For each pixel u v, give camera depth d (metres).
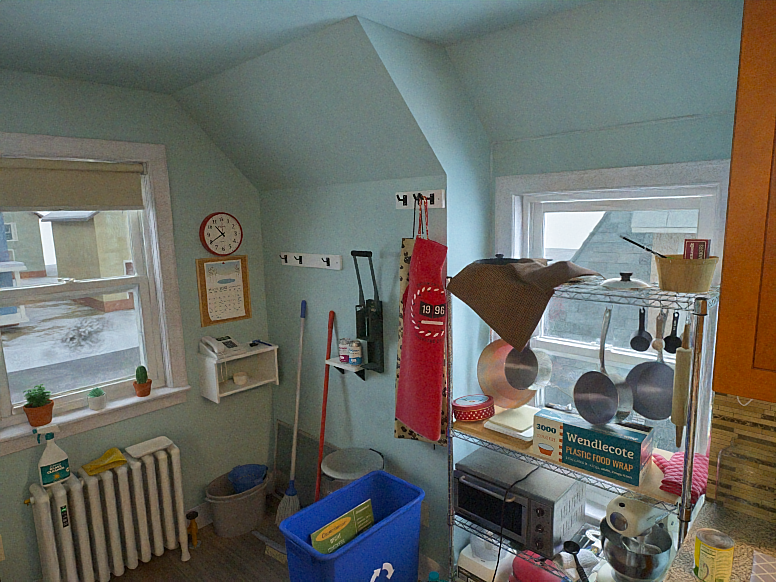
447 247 1.984
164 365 2.736
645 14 1.518
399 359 2.259
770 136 1.028
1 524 2.218
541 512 1.824
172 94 2.569
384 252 2.346
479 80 2.006
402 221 2.243
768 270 1.067
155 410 2.658
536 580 2.000
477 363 2.346
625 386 1.642
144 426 2.638
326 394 2.675
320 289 2.720
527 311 1.750
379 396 2.506
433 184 2.095
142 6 1.507
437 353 2.032
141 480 2.426
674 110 1.724
